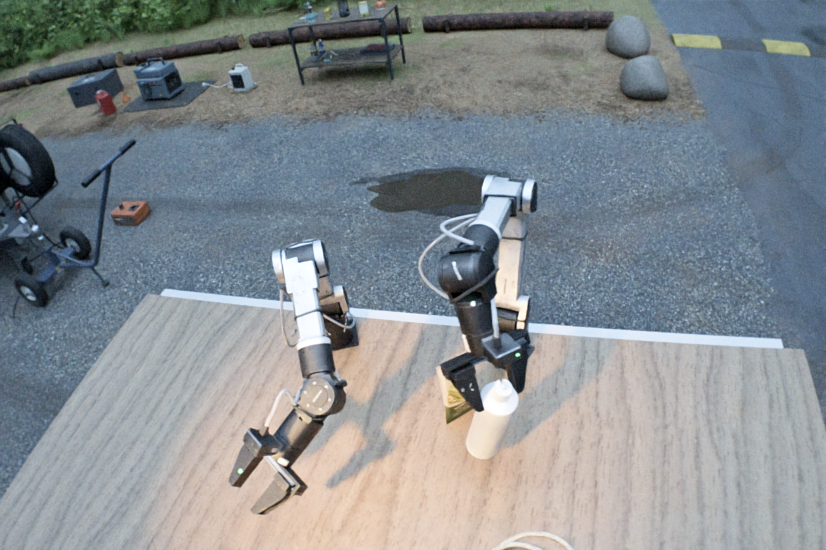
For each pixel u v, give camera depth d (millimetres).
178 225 3605
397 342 1282
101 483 1062
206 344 1363
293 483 806
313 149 4162
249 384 1241
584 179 3326
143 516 993
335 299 1188
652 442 977
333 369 873
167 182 4143
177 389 1254
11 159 3504
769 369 1046
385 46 4847
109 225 3772
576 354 1175
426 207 3324
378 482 1007
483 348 772
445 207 3297
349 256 3061
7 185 3846
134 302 3020
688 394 1043
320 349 870
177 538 951
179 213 3729
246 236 3370
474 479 984
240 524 966
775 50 4658
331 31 6346
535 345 1213
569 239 2902
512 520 909
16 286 3020
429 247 999
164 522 980
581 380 1119
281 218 3468
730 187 3058
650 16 5767
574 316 2474
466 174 3554
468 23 5889
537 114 4099
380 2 4888
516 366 839
